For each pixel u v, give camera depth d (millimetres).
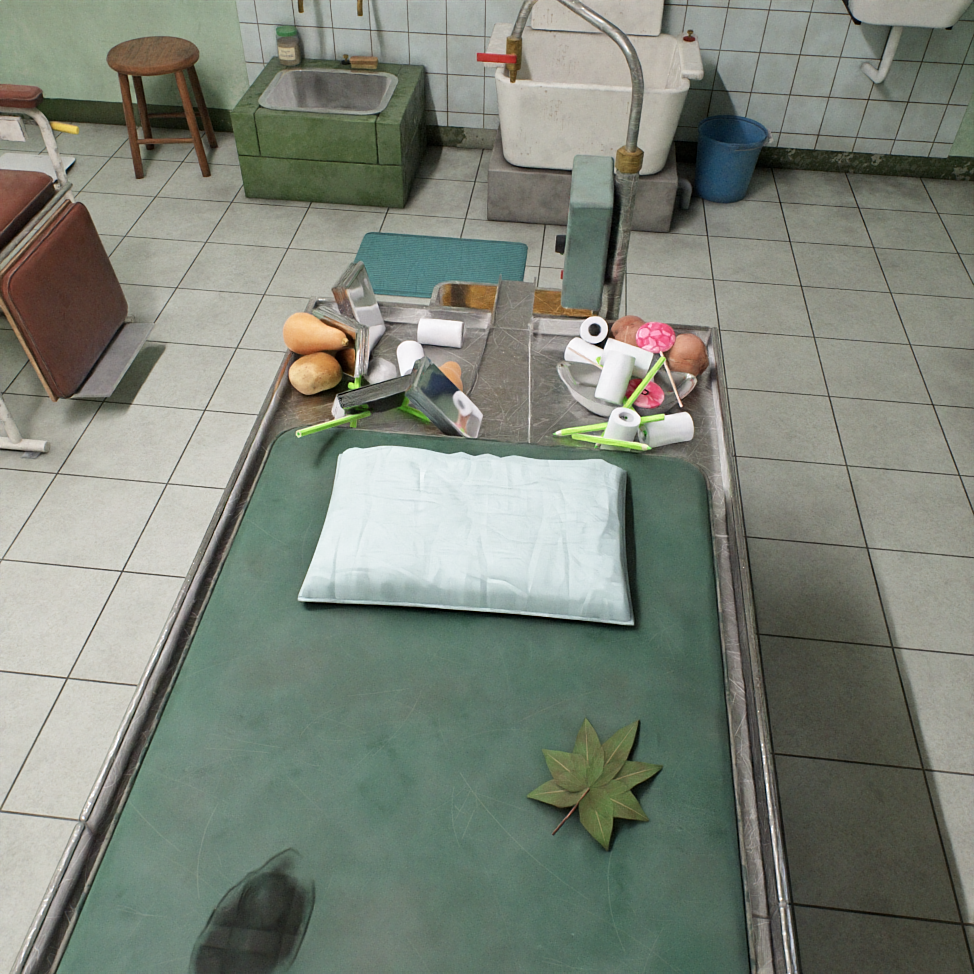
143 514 2295
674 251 3256
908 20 2988
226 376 2699
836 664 2011
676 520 1214
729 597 1194
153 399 2617
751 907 913
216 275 3090
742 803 991
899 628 2084
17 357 2746
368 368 1488
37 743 1840
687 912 854
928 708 1935
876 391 2704
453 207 3457
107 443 2481
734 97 3560
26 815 1733
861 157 3674
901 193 3604
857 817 1760
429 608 1101
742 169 3412
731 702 1081
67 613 2072
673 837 904
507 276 3104
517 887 867
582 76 3468
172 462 2432
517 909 852
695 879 876
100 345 2565
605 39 3380
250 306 2962
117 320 2650
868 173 3717
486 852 890
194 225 3326
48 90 3850
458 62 3581
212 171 3632
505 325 1622
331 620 1086
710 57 3466
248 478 1336
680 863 886
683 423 1379
